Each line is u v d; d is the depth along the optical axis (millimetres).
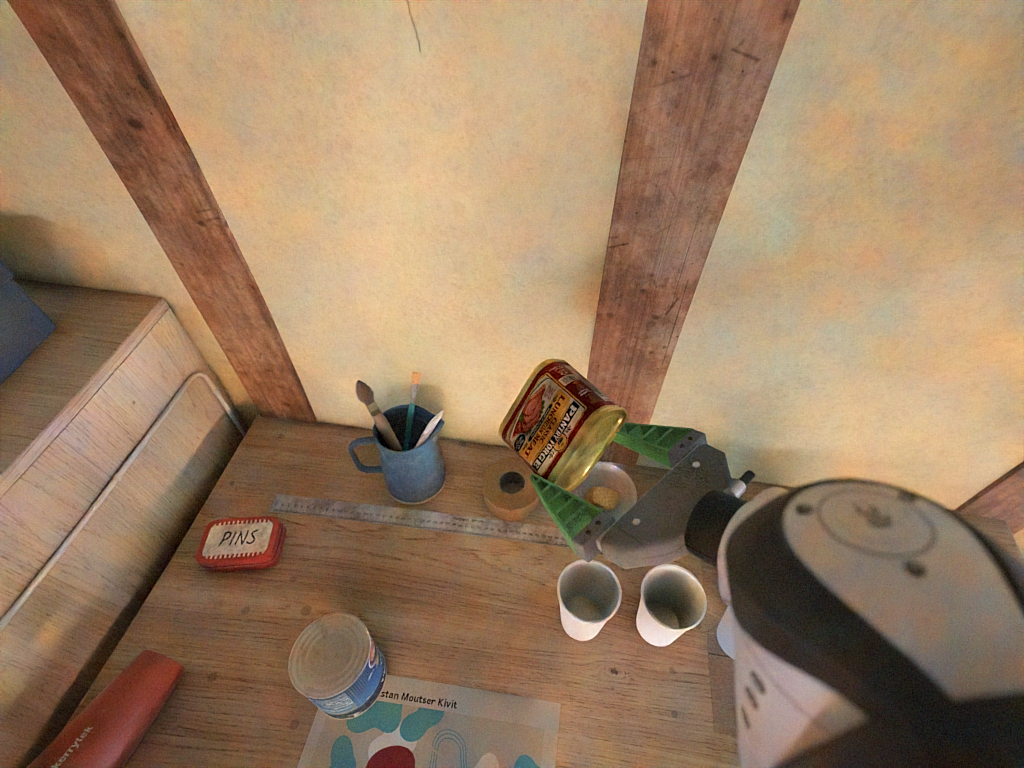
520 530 868
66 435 685
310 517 876
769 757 248
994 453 806
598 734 707
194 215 673
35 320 729
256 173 625
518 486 918
